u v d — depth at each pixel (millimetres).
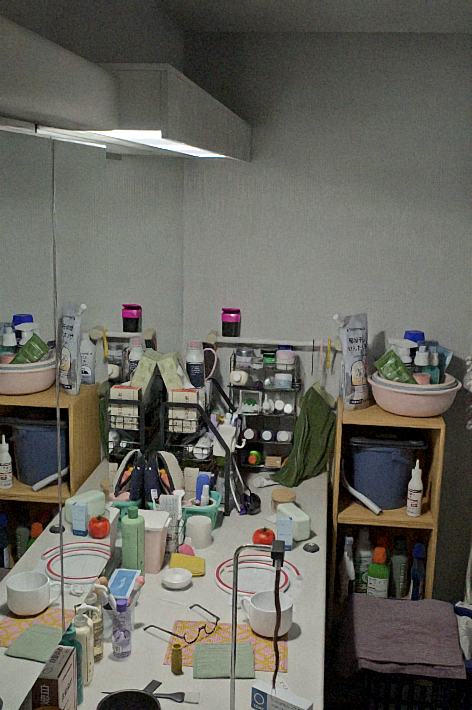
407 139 2826
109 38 1928
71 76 1048
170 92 1449
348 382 2790
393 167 2851
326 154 2869
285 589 2146
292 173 2897
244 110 2872
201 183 2943
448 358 2854
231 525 2561
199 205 2960
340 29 2733
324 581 2216
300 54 2811
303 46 2804
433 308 2935
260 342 2971
